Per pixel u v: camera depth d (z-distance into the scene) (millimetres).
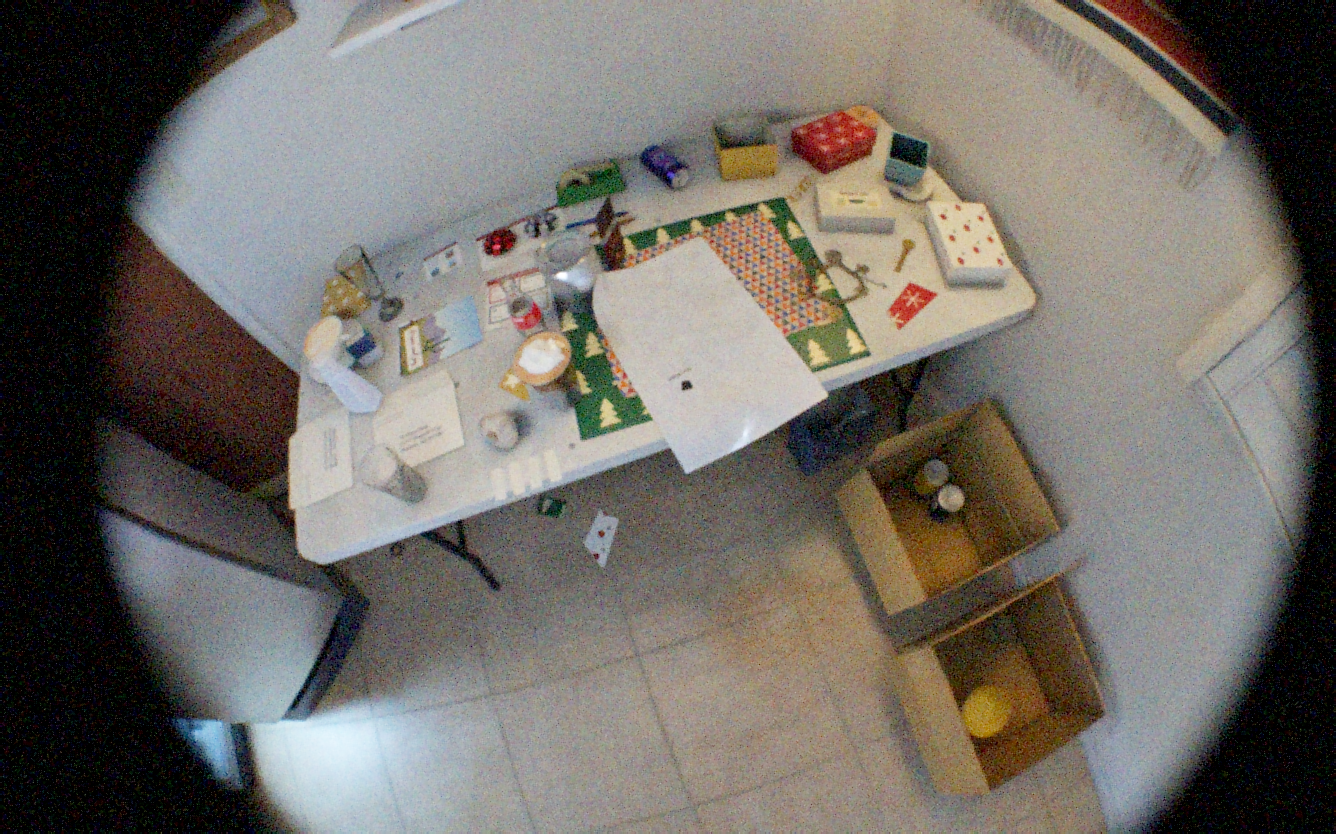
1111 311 773
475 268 1040
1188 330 608
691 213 1053
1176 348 644
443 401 895
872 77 1146
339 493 833
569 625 1411
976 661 1263
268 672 1047
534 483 816
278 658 1077
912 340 880
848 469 1556
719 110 1128
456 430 866
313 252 1019
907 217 1013
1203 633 657
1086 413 922
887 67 1123
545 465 829
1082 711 999
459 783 1201
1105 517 928
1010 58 744
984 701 1195
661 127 1123
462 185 1062
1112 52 523
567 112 1007
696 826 1135
